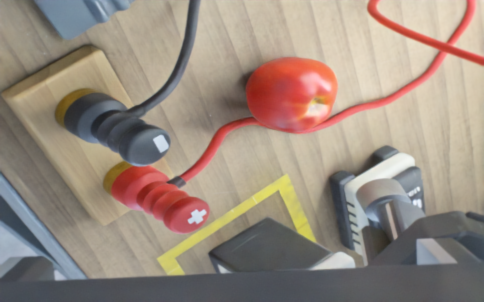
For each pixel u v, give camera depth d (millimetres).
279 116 657
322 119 673
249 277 150
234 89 686
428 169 909
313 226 844
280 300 139
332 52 729
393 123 831
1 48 549
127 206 627
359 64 757
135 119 553
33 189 622
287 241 764
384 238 620
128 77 619
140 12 596
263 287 145
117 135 546
